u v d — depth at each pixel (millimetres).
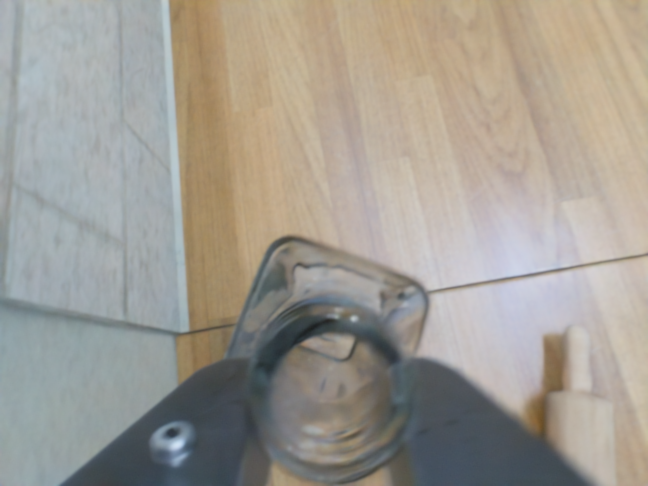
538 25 423
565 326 336
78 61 255
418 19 431
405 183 378
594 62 407
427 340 337
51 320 206
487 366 330
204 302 354
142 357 292
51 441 192
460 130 392
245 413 75
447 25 428
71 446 205
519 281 348
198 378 86
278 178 385
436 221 367
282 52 426
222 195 383
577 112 392
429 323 341
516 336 335
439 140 390
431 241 361
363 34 429
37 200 197
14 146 187
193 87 419
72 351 217
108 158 273
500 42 419
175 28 441
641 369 324
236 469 63
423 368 89
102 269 243
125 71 323
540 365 328
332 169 386
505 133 389
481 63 412
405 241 362
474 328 339
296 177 385
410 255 359
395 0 440
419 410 76
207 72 423
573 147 382
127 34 339
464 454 65
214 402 78
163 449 64
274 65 422
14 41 199
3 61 190
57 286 201
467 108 398
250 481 70
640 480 302
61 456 197
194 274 362
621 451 308
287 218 373
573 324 314
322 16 438
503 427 72
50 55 227
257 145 396
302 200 378
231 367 90
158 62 405
